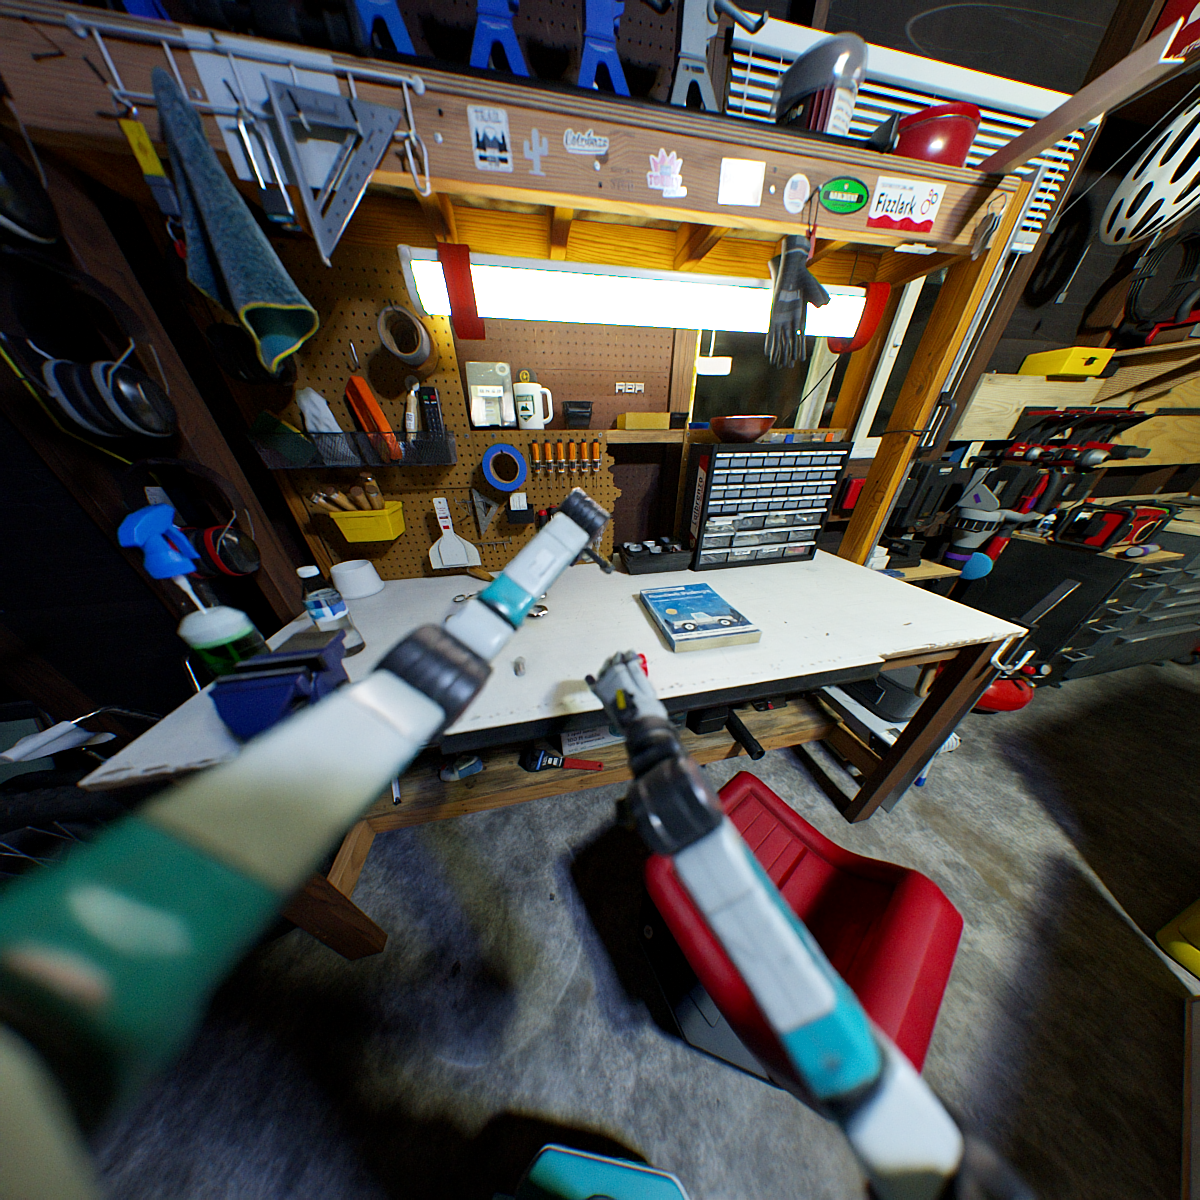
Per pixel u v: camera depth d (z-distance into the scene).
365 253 0.686
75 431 0.867
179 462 0.585
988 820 1.195
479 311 0.695
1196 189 0.860
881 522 1.080
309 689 0.440
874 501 1.060
